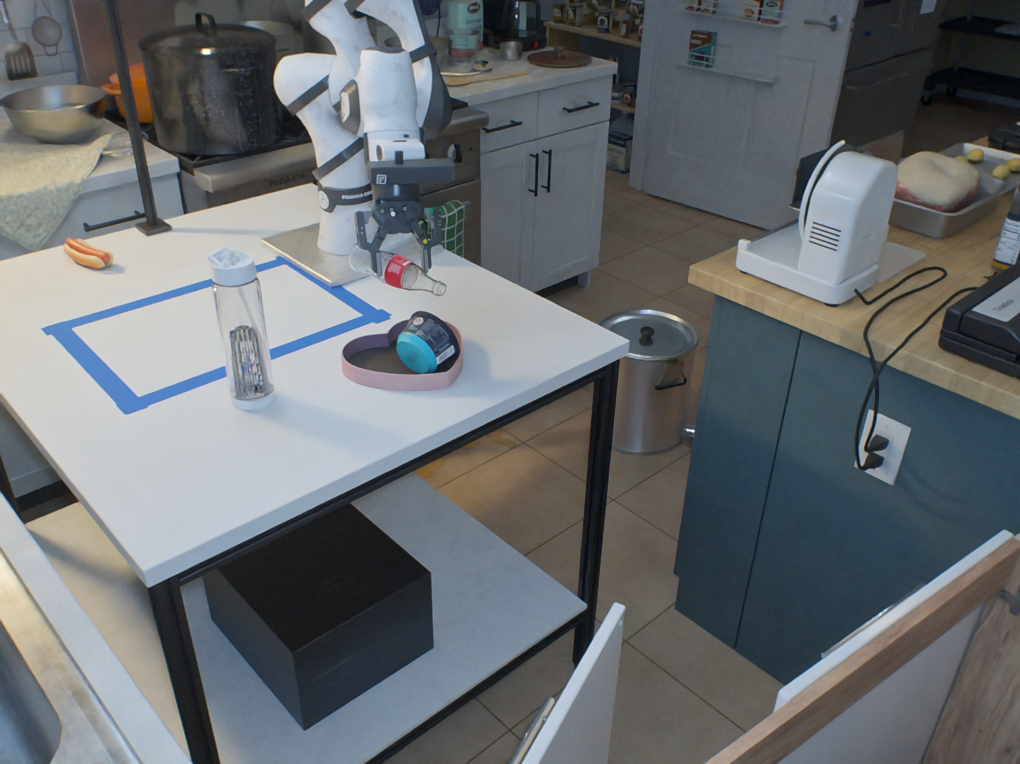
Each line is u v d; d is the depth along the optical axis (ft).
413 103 4.665
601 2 15.984
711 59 13.729
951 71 21.355
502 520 8.403
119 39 6.057
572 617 6.432
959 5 21.000
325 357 5.234
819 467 5.915
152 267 6.216
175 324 5.538
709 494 6.742
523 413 5.100
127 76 6.179
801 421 5.894
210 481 4.255
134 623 6.281
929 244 6.375
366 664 5.711
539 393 5.070
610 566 7.912
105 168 7.425
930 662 4.393
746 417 6.224
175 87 7.433
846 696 3.667
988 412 4.950
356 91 4.734
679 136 14.791
